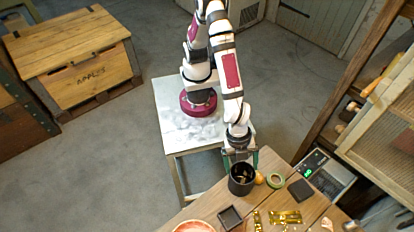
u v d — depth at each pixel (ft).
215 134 3.231
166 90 3.768
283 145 6.070
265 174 2.754
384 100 1.677
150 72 7.922
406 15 2.463
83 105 7.002
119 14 10.280
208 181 5.536
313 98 7.019
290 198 2.577
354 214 4.633
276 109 6.801
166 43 8.893
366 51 2.811
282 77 7.601
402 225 2.232
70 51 5.684
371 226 3.144
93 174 5.723
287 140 6.158
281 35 9.005
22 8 10.843
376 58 3.654
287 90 7.246
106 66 6.361
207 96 3.323
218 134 3.229
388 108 1.697
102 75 6.457
